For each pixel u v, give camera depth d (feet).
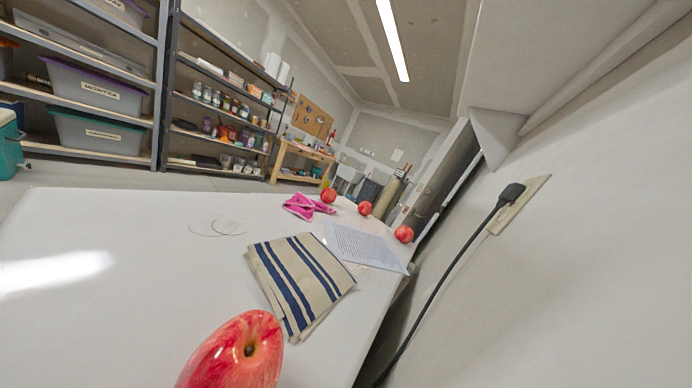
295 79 8.703
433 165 2.731
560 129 0.917
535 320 0.371
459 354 0.522
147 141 5.948
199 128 6.834
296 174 10.667
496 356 0.402
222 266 0.812
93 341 0.451
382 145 12.290
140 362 0.453
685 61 0.445
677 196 0.281
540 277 0.430
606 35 0.837
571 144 0.704
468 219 1.530
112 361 0.435
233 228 1.087
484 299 0.582
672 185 0.297
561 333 0.310
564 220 0.474
